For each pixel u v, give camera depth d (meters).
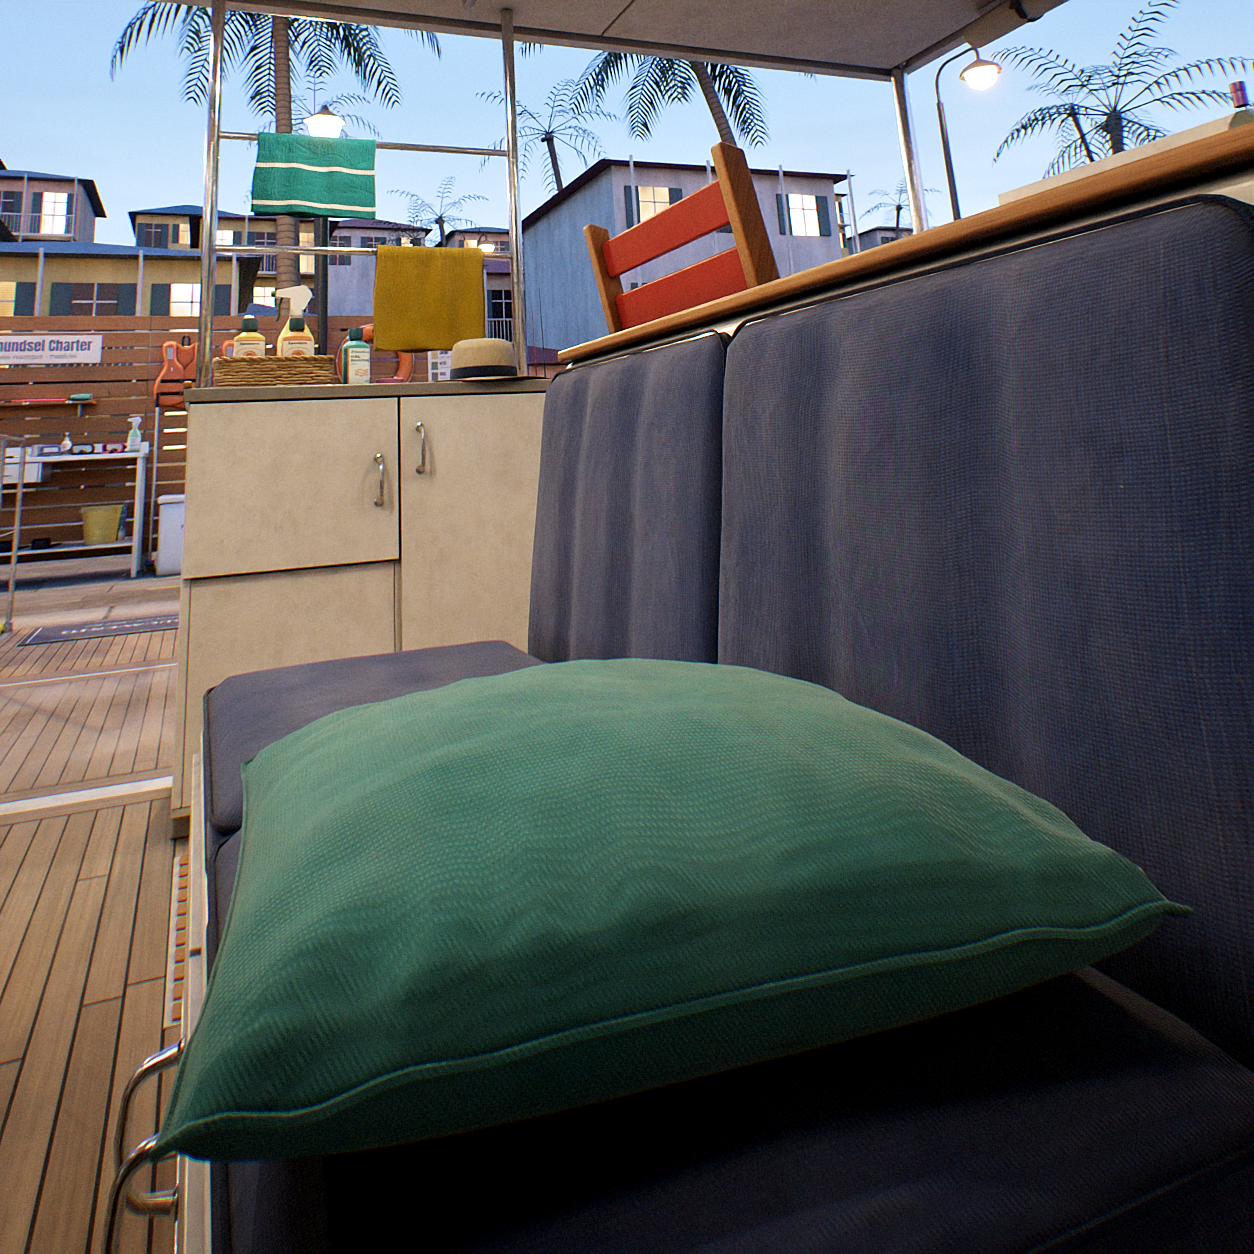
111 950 1.486
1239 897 0.437
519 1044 0.330
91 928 1.563
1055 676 0.539
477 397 2.307
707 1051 0.352
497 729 0.474
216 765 0.895
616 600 1.103
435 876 0.366
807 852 0.388
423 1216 0.324
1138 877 0.402
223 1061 0.308
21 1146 1.060
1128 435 0.524
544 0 2.982
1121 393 0.532
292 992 0.325
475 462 2.268
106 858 1.845
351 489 2.152
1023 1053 0.391
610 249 1.442
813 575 0.773
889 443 0.697
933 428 0.661
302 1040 0.316
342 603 2.104
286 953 0.337
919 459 0.666
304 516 2.103
